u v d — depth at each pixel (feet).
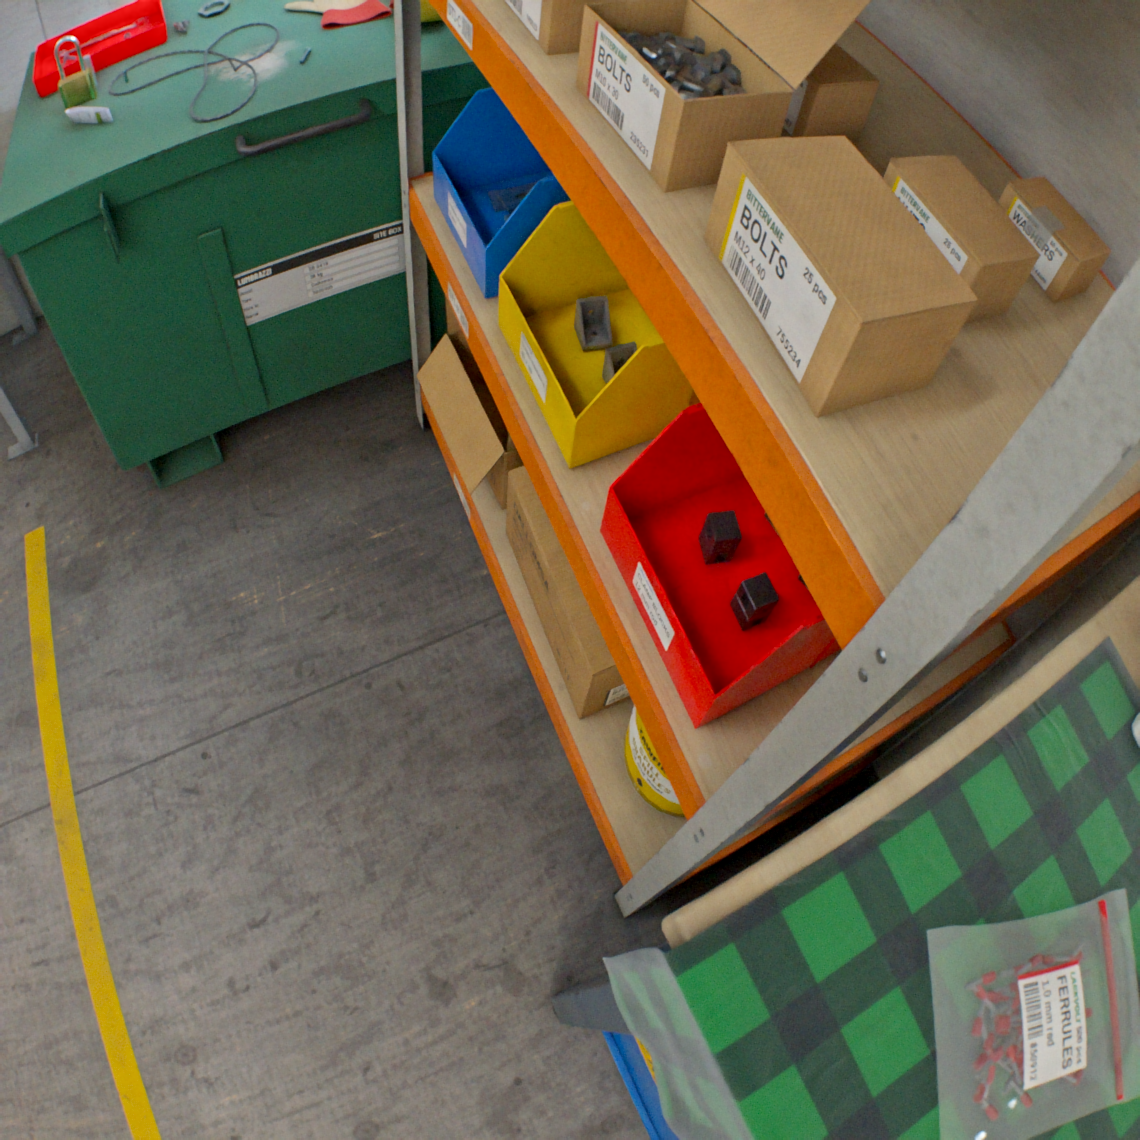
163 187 2.859
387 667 4.037
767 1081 0.680
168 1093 2.923
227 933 3.328
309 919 3.424
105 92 2.901
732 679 2.401
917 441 1.362
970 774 0.868
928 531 1.273
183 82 2.936
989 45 1.906
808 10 1.441
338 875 3.538
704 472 2.582
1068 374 0.707
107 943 3.187
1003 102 1.959
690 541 2.602
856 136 1.834
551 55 1.840
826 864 0.805
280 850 3.549
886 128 1.904
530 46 1.855
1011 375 1.496
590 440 2.595
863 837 0.822
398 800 3.741
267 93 2.897
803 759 1.541
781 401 1.357
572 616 3.294
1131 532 1.981
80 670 3.781
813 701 1.443
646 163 1.611
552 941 3.527
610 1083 3.248
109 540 4.150
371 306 4.086
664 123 1.490
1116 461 0.678
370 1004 3.288
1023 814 0.850
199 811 3.567
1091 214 1.823
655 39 1.638
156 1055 2.995
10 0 2.982
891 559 1.237
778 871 0.800
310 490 4.450
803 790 2.282
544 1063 3.263
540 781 3.869
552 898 3.619
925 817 0.839
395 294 4.104
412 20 2.688
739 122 1.508
